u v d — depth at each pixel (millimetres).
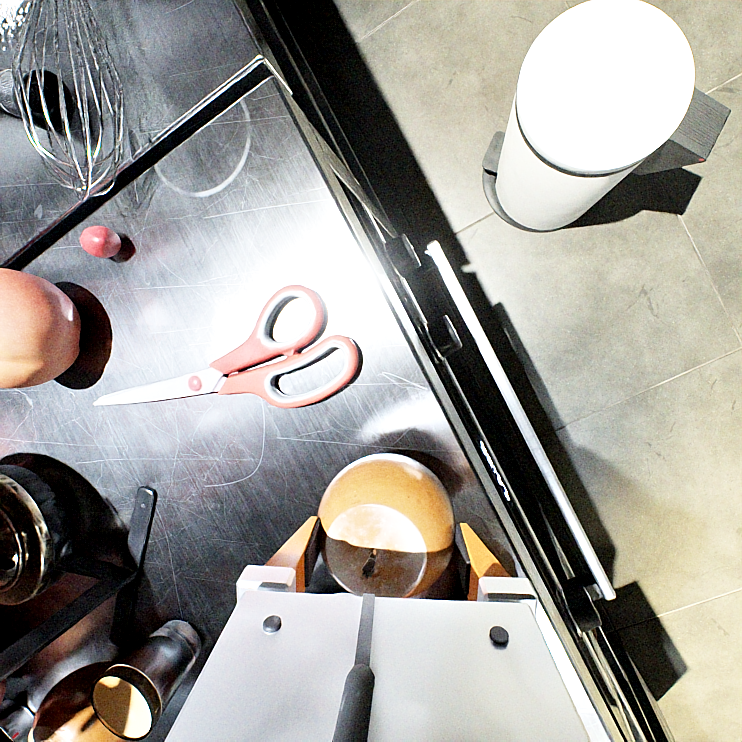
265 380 260
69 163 262
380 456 225
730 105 917
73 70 266
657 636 1077
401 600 141
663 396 1013
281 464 277
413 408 254
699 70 922
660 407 1017
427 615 134
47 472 321
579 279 1024
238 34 251
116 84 272
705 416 998
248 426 279
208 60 257
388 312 251
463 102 1034
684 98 576
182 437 291
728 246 950
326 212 252
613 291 1011
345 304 256
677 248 972
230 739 92
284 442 274
